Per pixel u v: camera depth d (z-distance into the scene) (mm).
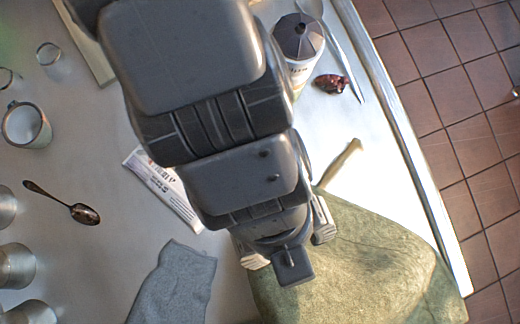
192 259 633
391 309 543
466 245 1495
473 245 1495
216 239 648
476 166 1527
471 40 1583
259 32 146
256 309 637
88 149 661
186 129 153
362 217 647
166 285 628
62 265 642
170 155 161
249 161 170
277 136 164
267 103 149
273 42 153
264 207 202
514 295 1474
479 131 1542
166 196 641
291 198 199
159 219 651
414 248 622
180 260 632
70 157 660
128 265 643
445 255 636
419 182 647
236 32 131
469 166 1527
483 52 1579
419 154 649
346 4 676
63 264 642
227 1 124
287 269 276
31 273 627
